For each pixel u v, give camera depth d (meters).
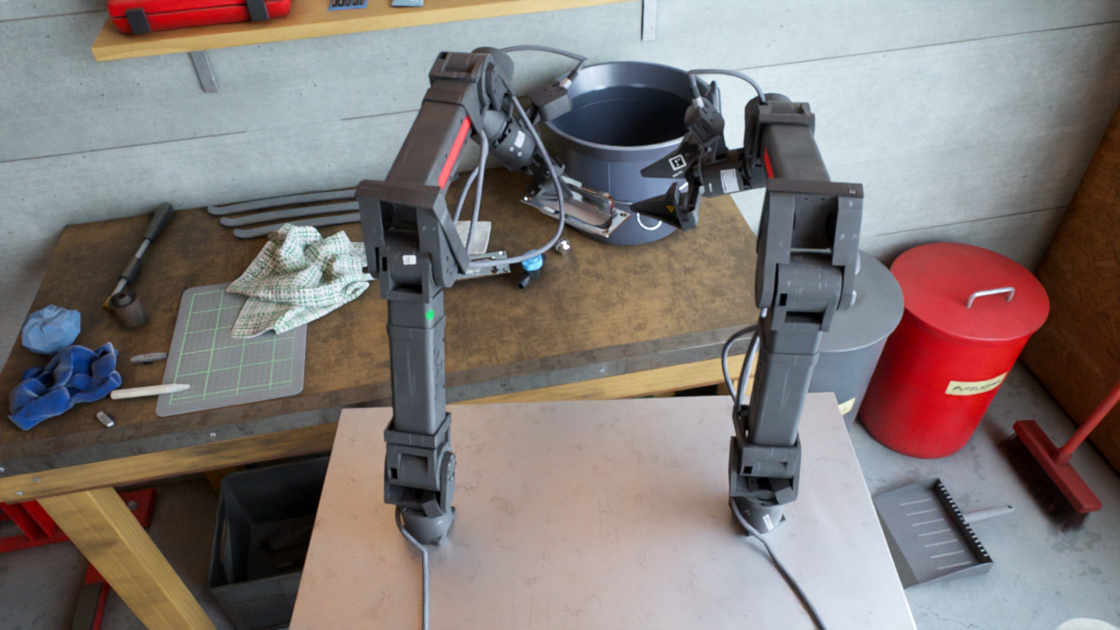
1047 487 1.973
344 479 1.082
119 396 1.222
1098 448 2.096
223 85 1.447
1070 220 2.068
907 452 2.111
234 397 1.223
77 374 1.241
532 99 1.052
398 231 0.852
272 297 1.355
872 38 1.630
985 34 1.673
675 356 1.271
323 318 1.349
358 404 1.210
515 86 1.554
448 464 0.947
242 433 1.206
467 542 1.005
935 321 1.808
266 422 1.199
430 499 0.957
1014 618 1.796
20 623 1.878
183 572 1.958
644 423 1.132
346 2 1.244
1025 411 2.220
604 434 1.121
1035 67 1.754
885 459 2.121
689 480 1.060
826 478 1.054
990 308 1.810
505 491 1.058
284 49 1.424
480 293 1.380
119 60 1.384
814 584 0.947
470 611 0.939
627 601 0.940
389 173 0.827
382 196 0.799
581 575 0.966
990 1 1.623
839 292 0.757
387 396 1.214
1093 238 2.003
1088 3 1.669
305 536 2.002
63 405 1.197
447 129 0.866
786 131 0.877
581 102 1.501
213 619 1.866
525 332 1.305
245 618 1.785
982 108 1.803
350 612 0.943
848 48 1.635
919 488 2.035
